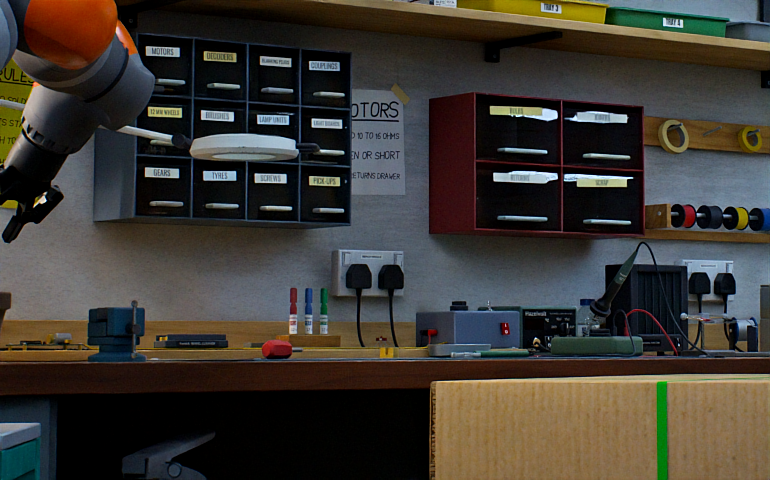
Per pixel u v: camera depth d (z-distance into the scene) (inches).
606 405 109.24
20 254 148.86
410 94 169.66
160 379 125.02
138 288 154.02
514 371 140.36
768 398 105.69
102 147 151.89
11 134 149.16
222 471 155.44
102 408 150.24
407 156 168.97
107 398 150.54
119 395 151.11
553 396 110.52
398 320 167.11
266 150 139.87
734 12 191.39
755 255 190.33
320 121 157.57
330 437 161.13
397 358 138.44
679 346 175.96
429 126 170.31
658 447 107.81
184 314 156.04
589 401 109.66
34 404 121.24
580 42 174.20
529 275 175.13
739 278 188.94
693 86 187.68
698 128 186.53
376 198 166.88
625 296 173.64
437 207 168.78
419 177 169.48
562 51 179.24
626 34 170.59
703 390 107.16
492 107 167.09
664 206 180.83
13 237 128.09
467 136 166.34
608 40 173.16
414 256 168.53
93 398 149.90
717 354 166.63
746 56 182.93
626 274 168.58
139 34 149.42
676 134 184.95
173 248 155.98
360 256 164.13
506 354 143.33
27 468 96.03
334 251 163.64
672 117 185.90
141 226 154.60
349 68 159.53
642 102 184.01
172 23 157.54
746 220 185.90
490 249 173.01
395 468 164.34
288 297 161.38
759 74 192.55
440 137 169.07
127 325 127.00
